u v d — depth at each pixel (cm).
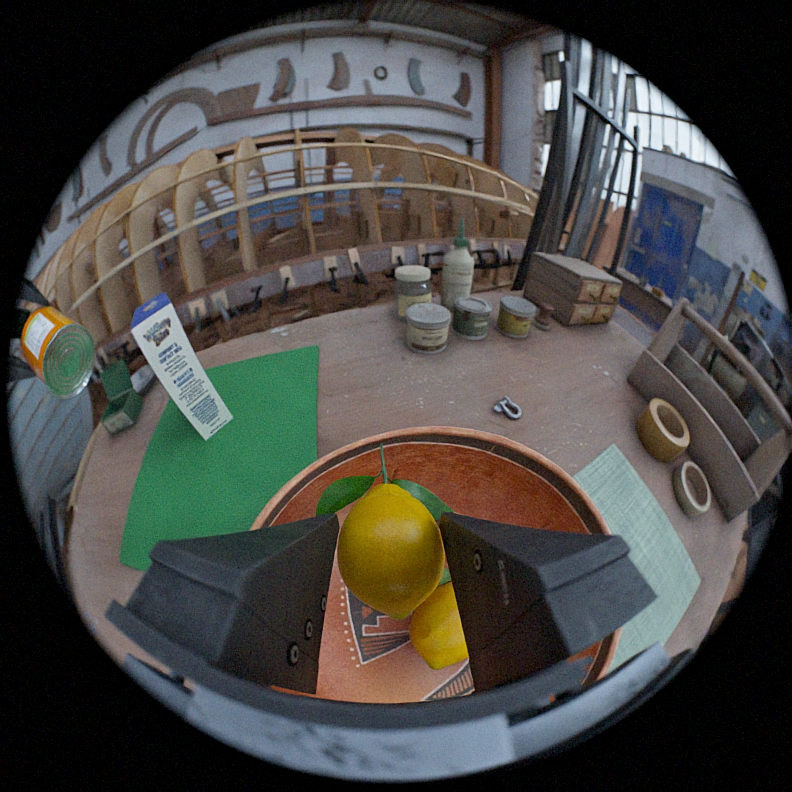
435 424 32.5
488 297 63.7
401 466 21.2
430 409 34.4
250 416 32.9
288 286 121.1
